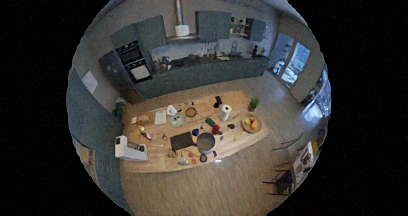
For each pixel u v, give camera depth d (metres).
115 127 1.574
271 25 1.894
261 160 1.333
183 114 1.181
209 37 1.866
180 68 2.106
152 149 0.869
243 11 1.579
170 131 1.024
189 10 1.464
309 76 1.425
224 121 1.083
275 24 1.830
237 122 1.059
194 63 2.127
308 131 1.355
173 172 1.339
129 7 0.881
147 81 2.089
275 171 1.074
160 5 1.180
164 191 1.059
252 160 1.376
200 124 1.075
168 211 0.734
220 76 2.668
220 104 1.253
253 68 2.726
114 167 1.026
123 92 1.996
